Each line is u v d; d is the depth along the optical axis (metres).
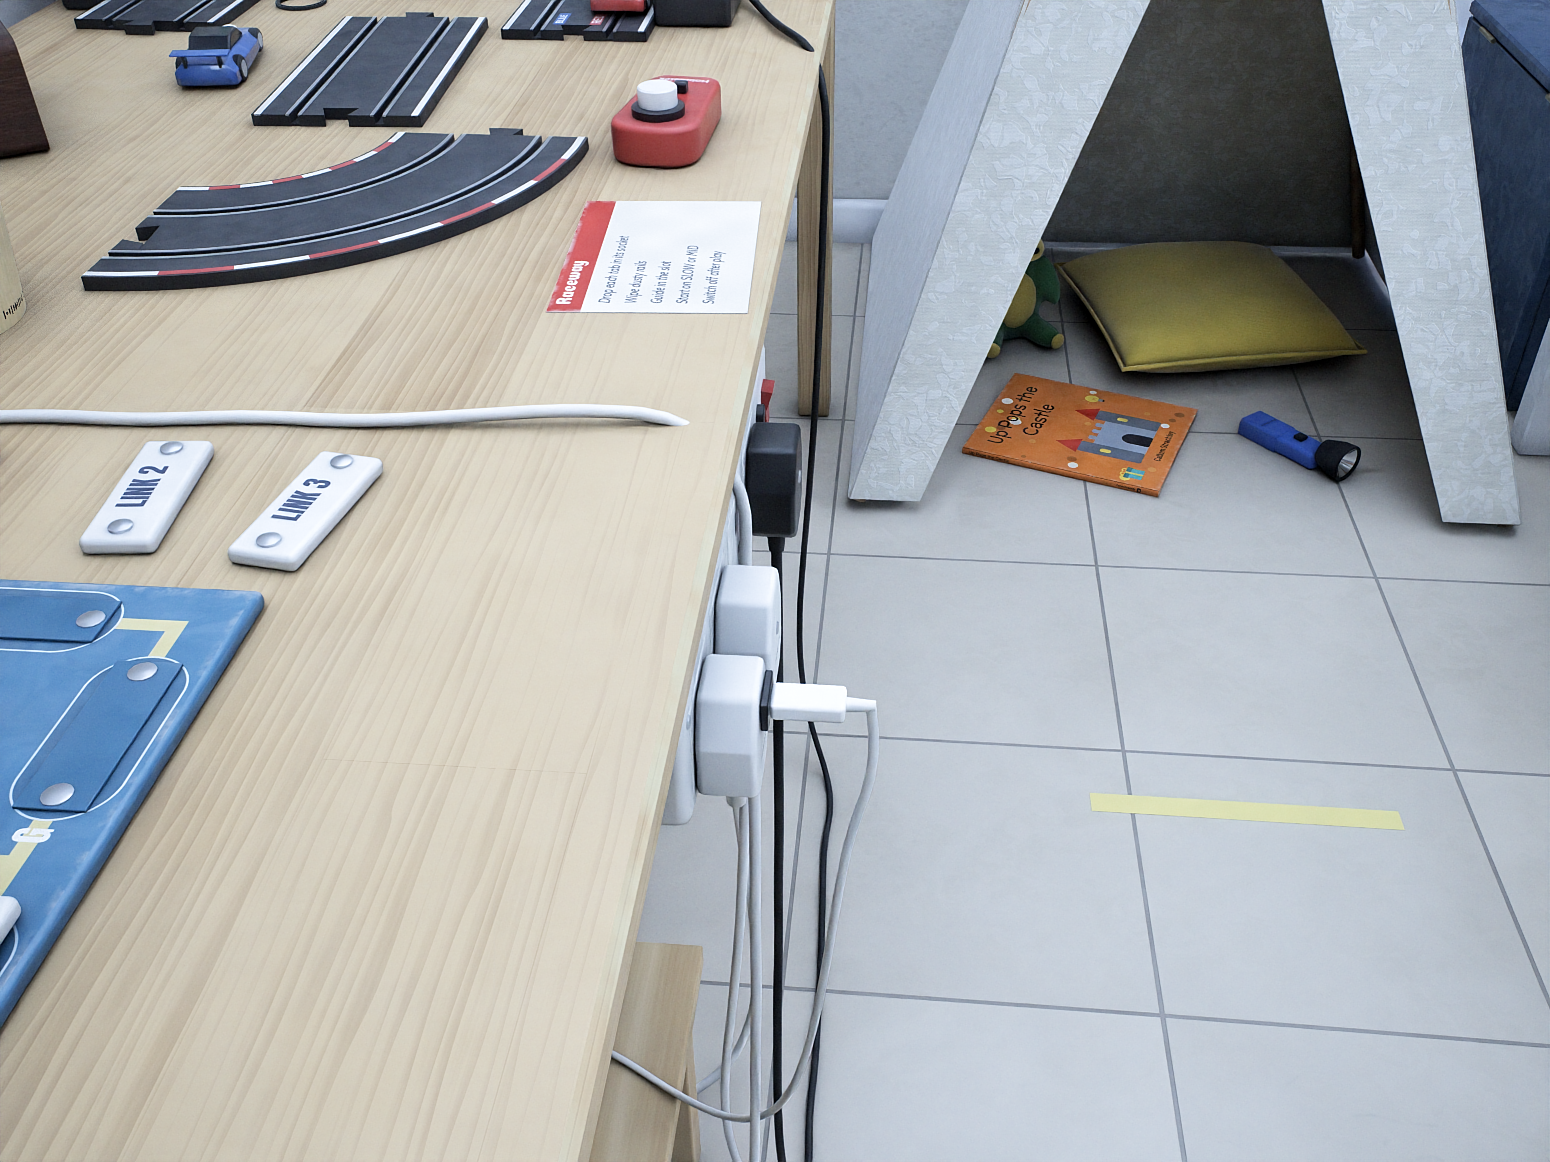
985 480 1.943
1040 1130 1.171
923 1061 1.223
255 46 1.082
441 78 1.036
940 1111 1.185
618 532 0.593
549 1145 0.372
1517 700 1.577
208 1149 0.374
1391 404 2.087
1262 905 1.353
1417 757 1.508
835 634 1.683
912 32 2.359
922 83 2.406
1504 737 1.531
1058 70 1.686
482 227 0.844
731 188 0.887
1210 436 2.024
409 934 0.428
